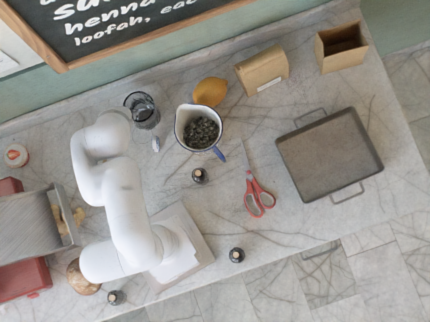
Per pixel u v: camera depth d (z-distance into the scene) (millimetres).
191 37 2067
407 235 2905
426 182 2130
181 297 2970
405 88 2999
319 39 2077
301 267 2933
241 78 2160
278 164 2189
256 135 2211
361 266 2906
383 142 2163
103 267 1706
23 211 2110
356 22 2078
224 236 2174
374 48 2211
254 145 2207
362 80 2200
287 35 2250
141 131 2255
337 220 2143
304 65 2228
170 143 2238
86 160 1727
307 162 2177
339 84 2206
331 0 2154
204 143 2182
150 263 1703
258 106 2225
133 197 1665
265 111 2220
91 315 2183
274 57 2059
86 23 1720
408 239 2902
